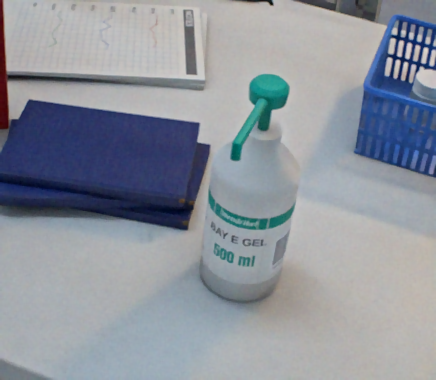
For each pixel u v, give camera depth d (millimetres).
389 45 1023
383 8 2868
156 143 842
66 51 1005
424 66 1031
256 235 676
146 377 653
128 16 1090
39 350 662
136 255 760
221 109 960
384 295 752
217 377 661
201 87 987
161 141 845
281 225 680
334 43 1115
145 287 730
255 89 619
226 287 718
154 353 673
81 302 708
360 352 696
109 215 798
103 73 973
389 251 799
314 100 997
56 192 784
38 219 783
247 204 655
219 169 662
